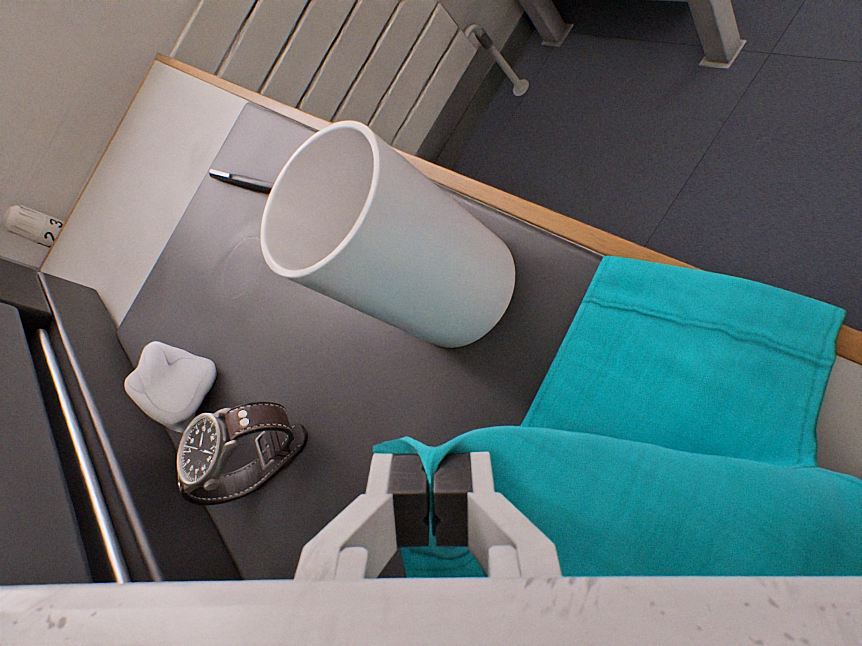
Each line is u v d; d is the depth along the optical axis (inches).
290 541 13.05
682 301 9.15
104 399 17.85
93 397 17.62
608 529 6.03
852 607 3.59
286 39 38.08
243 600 3.77
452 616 3.60
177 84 29.14
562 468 6.01
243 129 21.24
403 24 42.86
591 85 49.62
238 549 14.07
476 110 56.04
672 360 8.93
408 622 3.57
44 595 3.90
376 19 41.36
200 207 21.44
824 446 8.11
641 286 9.66
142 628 3.61
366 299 9.35
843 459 7.94
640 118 45.53
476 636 3.48
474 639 3.46
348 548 4.52
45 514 12.27
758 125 39.55
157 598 3.82
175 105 28.40
